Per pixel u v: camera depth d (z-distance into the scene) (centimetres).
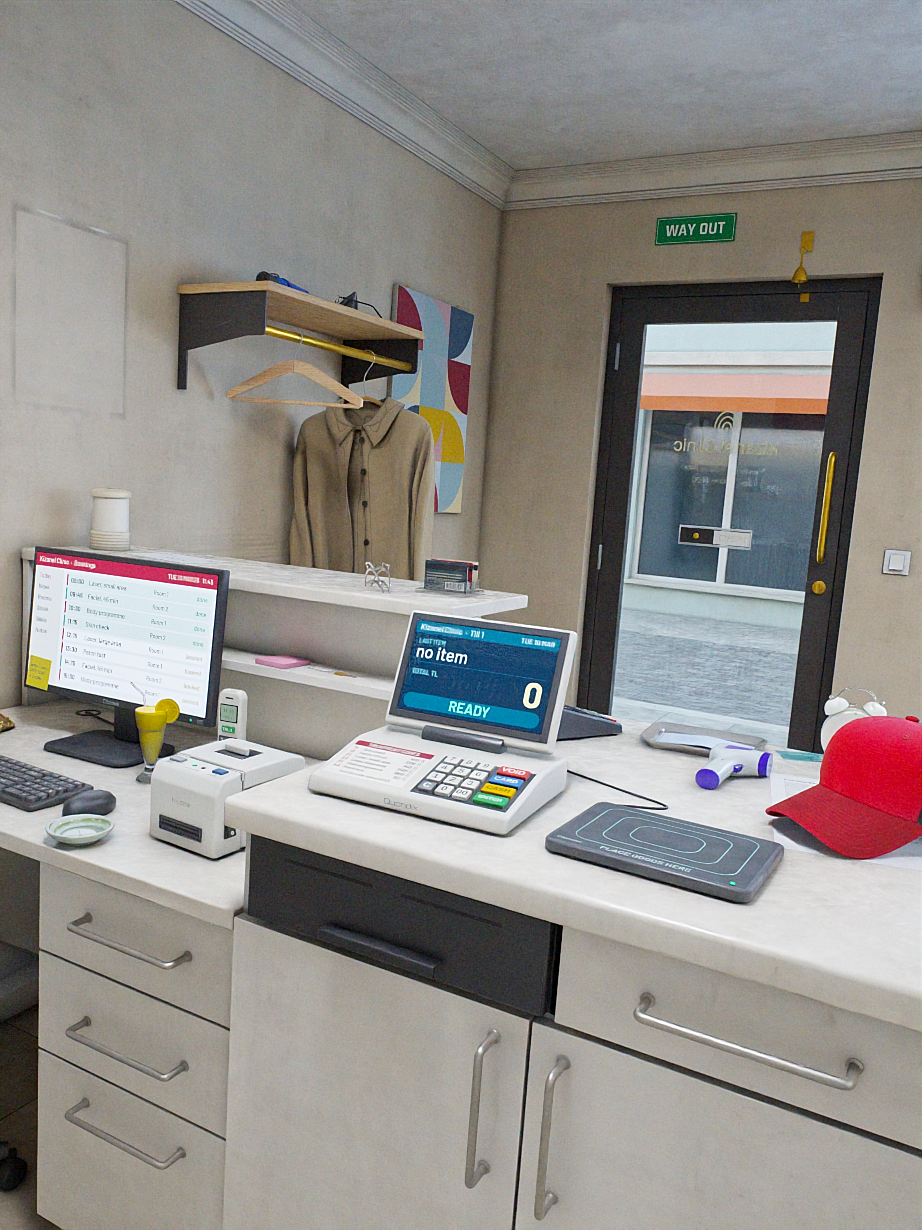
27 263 208.7
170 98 237.1
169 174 239.8
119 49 222.4
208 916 126.9
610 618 394.1
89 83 216.6
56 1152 153.0
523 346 394.2
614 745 158.1
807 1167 92.0
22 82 202.4
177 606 180.7
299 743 196.2
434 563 180.6
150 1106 141.5
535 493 397.4
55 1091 151.7
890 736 117.5
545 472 394.5
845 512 347.7
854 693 345.3
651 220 364.8
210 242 254.7
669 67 278.6
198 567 178.7
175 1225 141.2
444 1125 111.8
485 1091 108.7
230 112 255.2
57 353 218.0
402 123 319.8
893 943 92.4
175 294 246.4
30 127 205.3
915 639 334.2
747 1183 95.0
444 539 385.4
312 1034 120.1
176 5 235.2
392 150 321.3
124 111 225.7
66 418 222.3
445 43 273.2
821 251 337.5
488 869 103.6
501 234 394.4
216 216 255.4
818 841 119.1
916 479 329.6
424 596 175.4
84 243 220.7
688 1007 96.3
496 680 133.0
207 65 246.2
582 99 305.6
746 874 102.5
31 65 203.7
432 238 349.7
